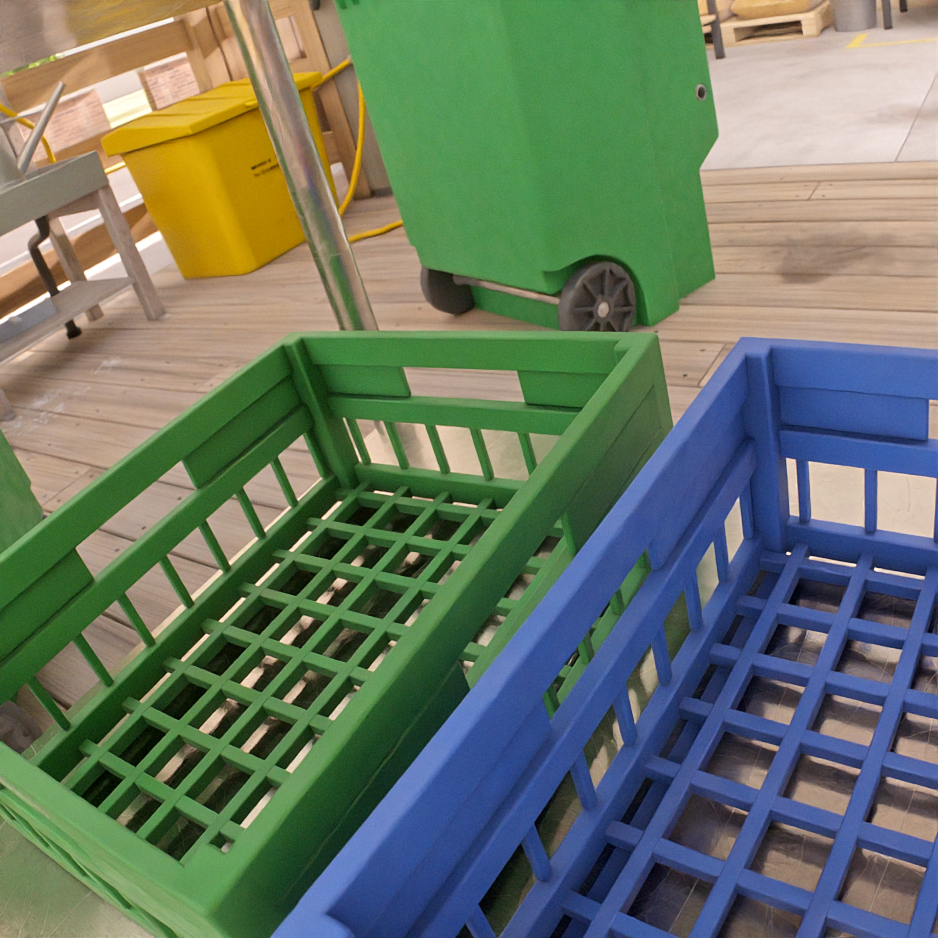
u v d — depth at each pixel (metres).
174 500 1.405
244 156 2.428
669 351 1.397
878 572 0.510
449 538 0.698
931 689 0.447
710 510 0.468
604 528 0.381
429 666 0.355
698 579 0.580
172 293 2.615
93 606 0.566
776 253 1.639
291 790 0.296
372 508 0.767
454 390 1.479
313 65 2.773
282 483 0.722
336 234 0.774
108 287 2.300
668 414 0.562
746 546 0.545
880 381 0.455
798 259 1.589
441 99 1.318
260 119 2.452
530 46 1.170
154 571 1.228
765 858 0.393
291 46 3.332
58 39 0.414
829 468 0.643
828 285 1.459
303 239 2.686
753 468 0.518
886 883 0.362
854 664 0.479
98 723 0.573
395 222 2.519
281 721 0.564
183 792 0.502
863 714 0.448
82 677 1.049
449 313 1.748
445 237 1.533
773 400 0.498
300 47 3.372
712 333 1.414
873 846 0.366
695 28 1.389
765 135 2.434
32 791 0.324
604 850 0.423
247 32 0.671
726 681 0.473
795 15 3.856
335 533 0.722
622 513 0.387
